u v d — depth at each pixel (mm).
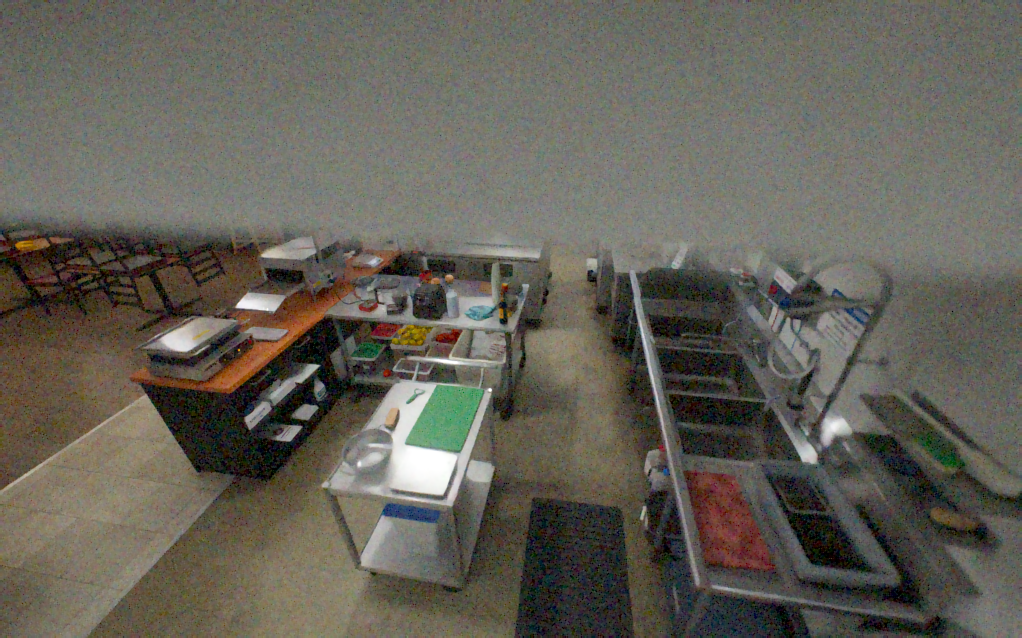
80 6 188
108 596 2056
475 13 165
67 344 4165
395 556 2057
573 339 4253
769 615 1723
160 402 2391
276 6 175
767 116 166
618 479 2689
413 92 184
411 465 1768
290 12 175
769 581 1344
